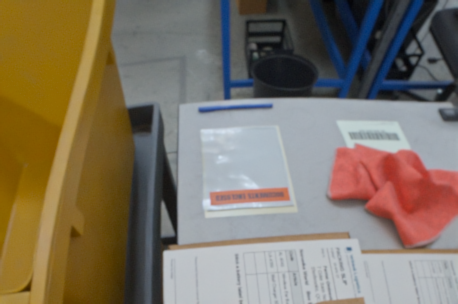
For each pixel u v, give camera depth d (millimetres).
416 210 454
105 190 421
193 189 476
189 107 538
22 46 418
